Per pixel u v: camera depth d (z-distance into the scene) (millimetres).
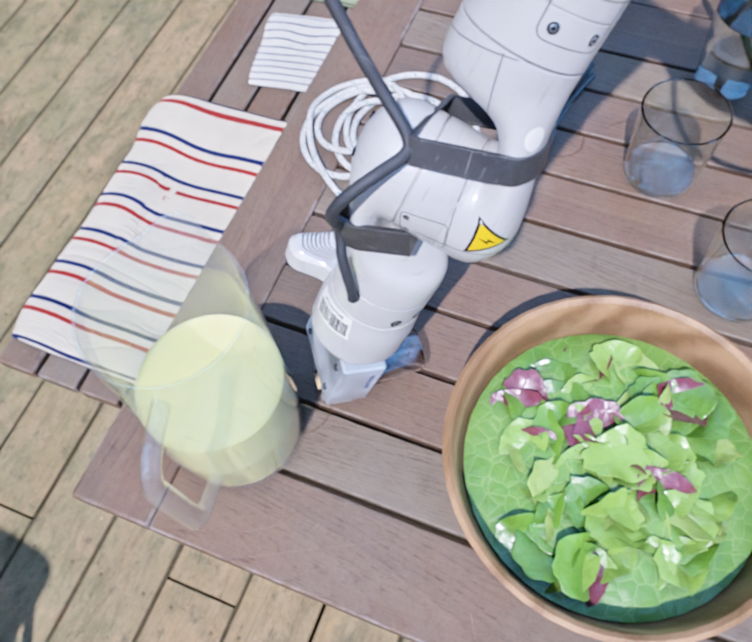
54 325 1009
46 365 1015
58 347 1001
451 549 593
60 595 1303
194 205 1120
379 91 357
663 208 738
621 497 526
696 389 566
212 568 1312
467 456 563
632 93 812
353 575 587
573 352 595
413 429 643
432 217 391
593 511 526
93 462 642
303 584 586
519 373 580
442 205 385
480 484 551
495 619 567
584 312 587
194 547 605
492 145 393
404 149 368
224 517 614
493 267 722
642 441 540
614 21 329
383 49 863
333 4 340
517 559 519
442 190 382
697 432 551
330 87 838
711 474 542
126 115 1838
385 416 649
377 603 577
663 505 521
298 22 1291
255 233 748
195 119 1152
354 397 602
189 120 1151
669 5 874
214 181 1138
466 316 693
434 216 390
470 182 382
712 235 720
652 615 504
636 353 585
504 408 574
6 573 1326
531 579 520
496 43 331
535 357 600
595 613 507
